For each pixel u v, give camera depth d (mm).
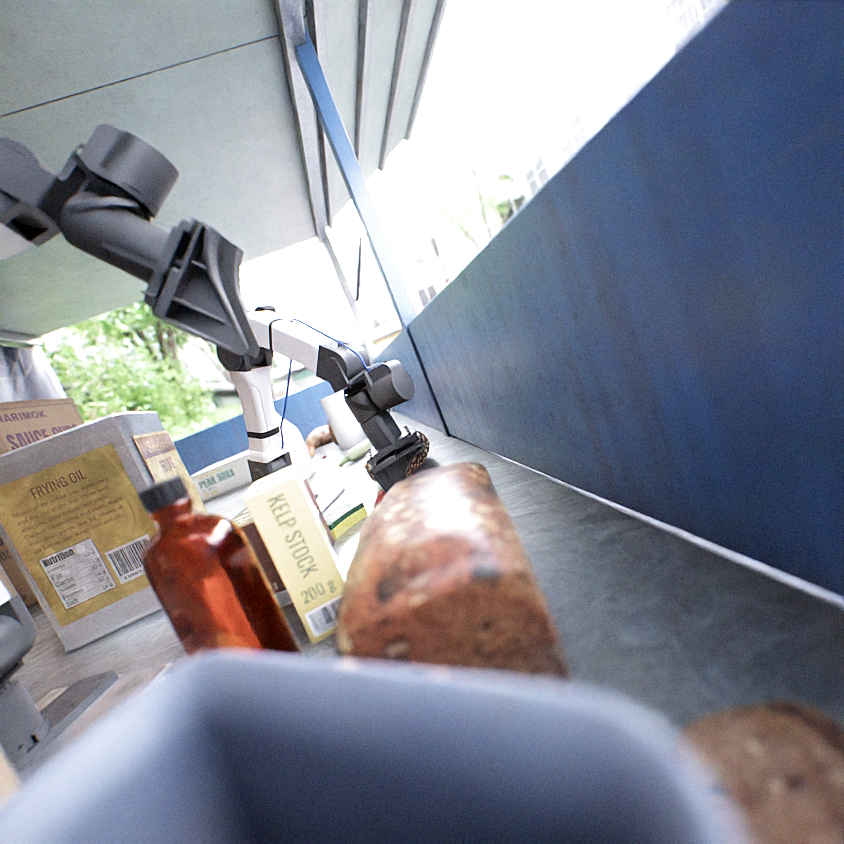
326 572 423
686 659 250
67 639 682
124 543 693
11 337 1954
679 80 211
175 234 390
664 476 346
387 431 706
